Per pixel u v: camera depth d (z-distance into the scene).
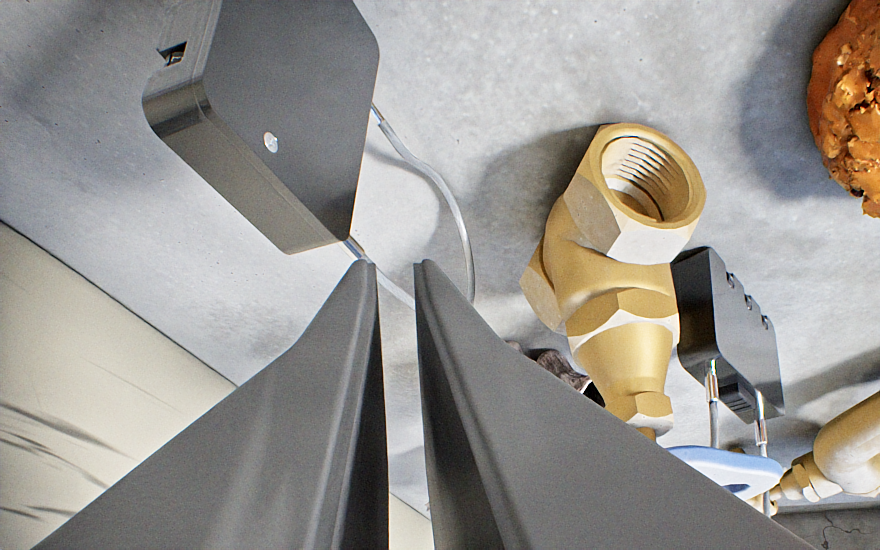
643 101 0.165
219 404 0.053
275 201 0.120
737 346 0.211
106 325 0.250
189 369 0.290
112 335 0.253
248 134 0.108
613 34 0.149
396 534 0.458
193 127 0.105
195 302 0.248
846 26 0.138
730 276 0.219
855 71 0.139
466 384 0.058
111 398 0.250
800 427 0.332
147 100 0.104
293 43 0.122
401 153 0.170
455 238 0.212
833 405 0.310
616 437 0.052
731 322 0.212
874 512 2.374
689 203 0.167
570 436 0.051
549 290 0.190
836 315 0.245
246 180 0.115
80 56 0.158
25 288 0.222
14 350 0.216
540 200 0.196
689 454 0.135
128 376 0.259
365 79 0.145
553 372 0.256
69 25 0.152
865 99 0.142
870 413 0.266
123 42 0.154
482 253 0.219
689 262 0.212
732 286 0.220
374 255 0.221
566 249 0.174
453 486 0.063
